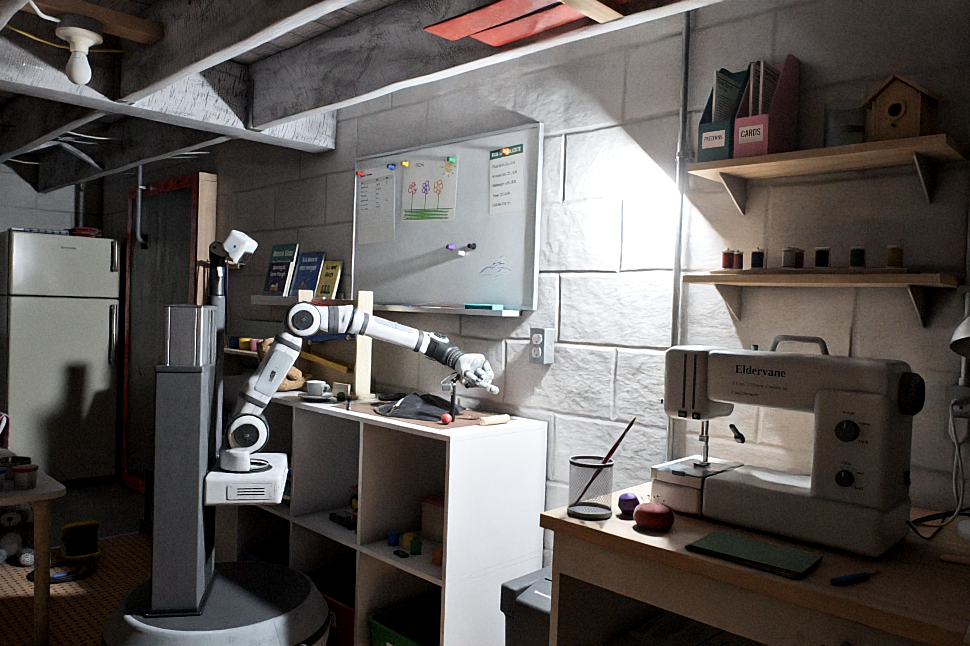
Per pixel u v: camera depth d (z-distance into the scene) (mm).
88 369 4131
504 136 2244
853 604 939
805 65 1626
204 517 1987
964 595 973
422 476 2278
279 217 3196
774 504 1201
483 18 1577
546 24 1603
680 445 1835
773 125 1531
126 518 3570
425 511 2202
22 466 2225
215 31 1808
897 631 902
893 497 1131
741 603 1067
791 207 1646
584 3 1450
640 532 1212
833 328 1581
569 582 1336
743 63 1727
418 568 1948
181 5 1957
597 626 1408
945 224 1433
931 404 1448
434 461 2312
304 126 2798
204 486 1943
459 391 2395
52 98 2273
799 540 1195
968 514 1291
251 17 1685
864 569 1065
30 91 2195
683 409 1344
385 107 2680
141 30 1994
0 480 2164
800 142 1633
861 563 1091
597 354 2014
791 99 1594
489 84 2311
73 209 4635
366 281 2727
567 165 2092
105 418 4208
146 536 3297
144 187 3976
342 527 2279
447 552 1857
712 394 1313
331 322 2098
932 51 1450
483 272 2302
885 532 1107
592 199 2030
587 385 2037
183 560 1903
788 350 1649
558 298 2111
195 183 3561
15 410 3876
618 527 1236
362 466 2109
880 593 972
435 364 2478
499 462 1986
